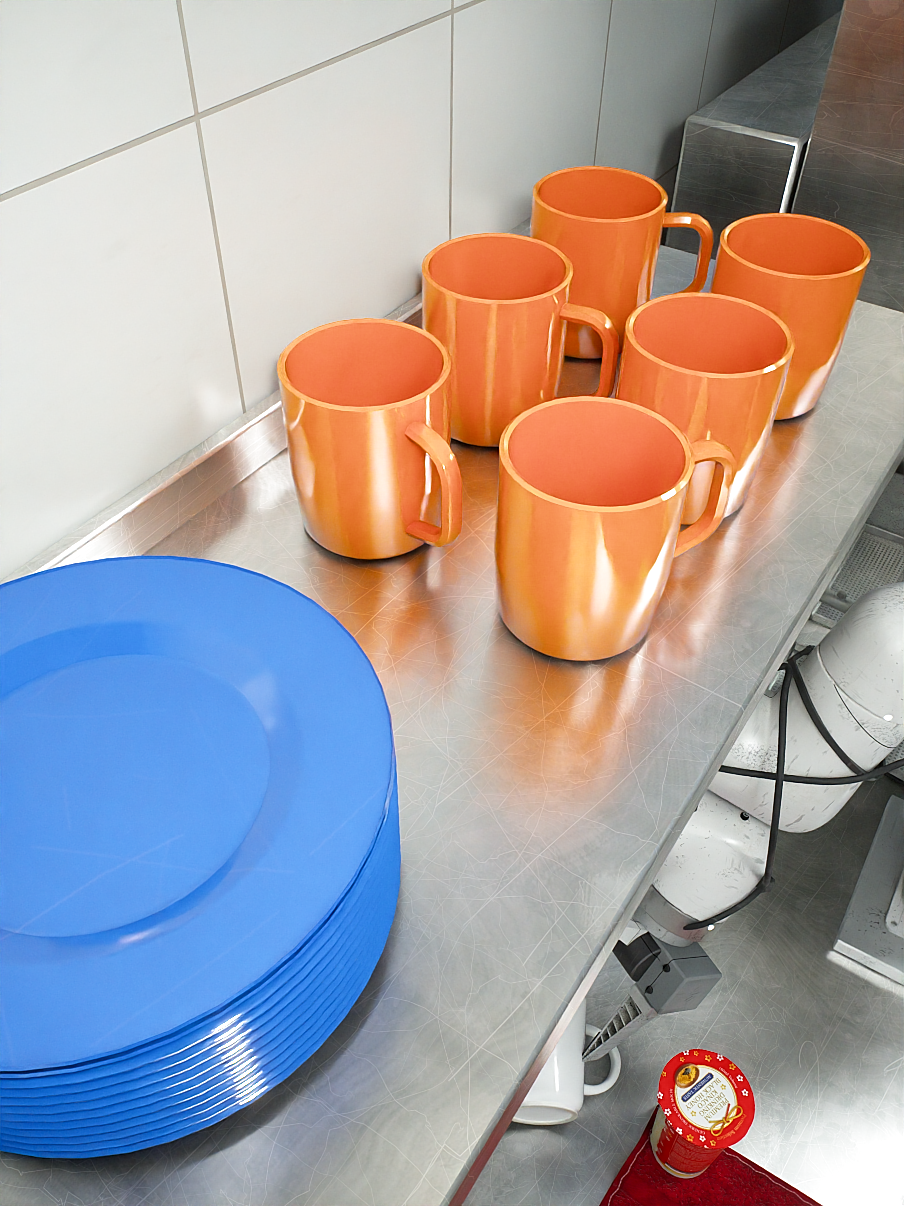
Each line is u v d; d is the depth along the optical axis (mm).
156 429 492
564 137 716
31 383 419
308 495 477
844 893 987
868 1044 883
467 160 624
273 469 552
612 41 718
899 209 756
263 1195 299
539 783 404
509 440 419
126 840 305
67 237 405
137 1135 291
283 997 278
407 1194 299
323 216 532
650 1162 810
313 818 302
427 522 493
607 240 573
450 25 556
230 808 314
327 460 453
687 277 715
